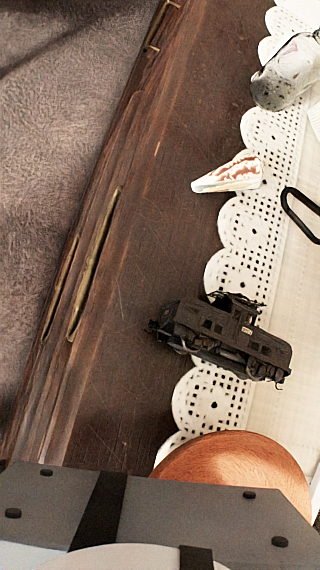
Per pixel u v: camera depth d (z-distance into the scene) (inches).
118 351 11.49
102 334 11.43
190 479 11.15
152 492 7.29
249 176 12.75
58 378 19.60
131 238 12.15
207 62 14.11
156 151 12.86
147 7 50.95
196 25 14.36
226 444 10.81
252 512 6.71
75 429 10.79
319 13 16.26
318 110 13.87
